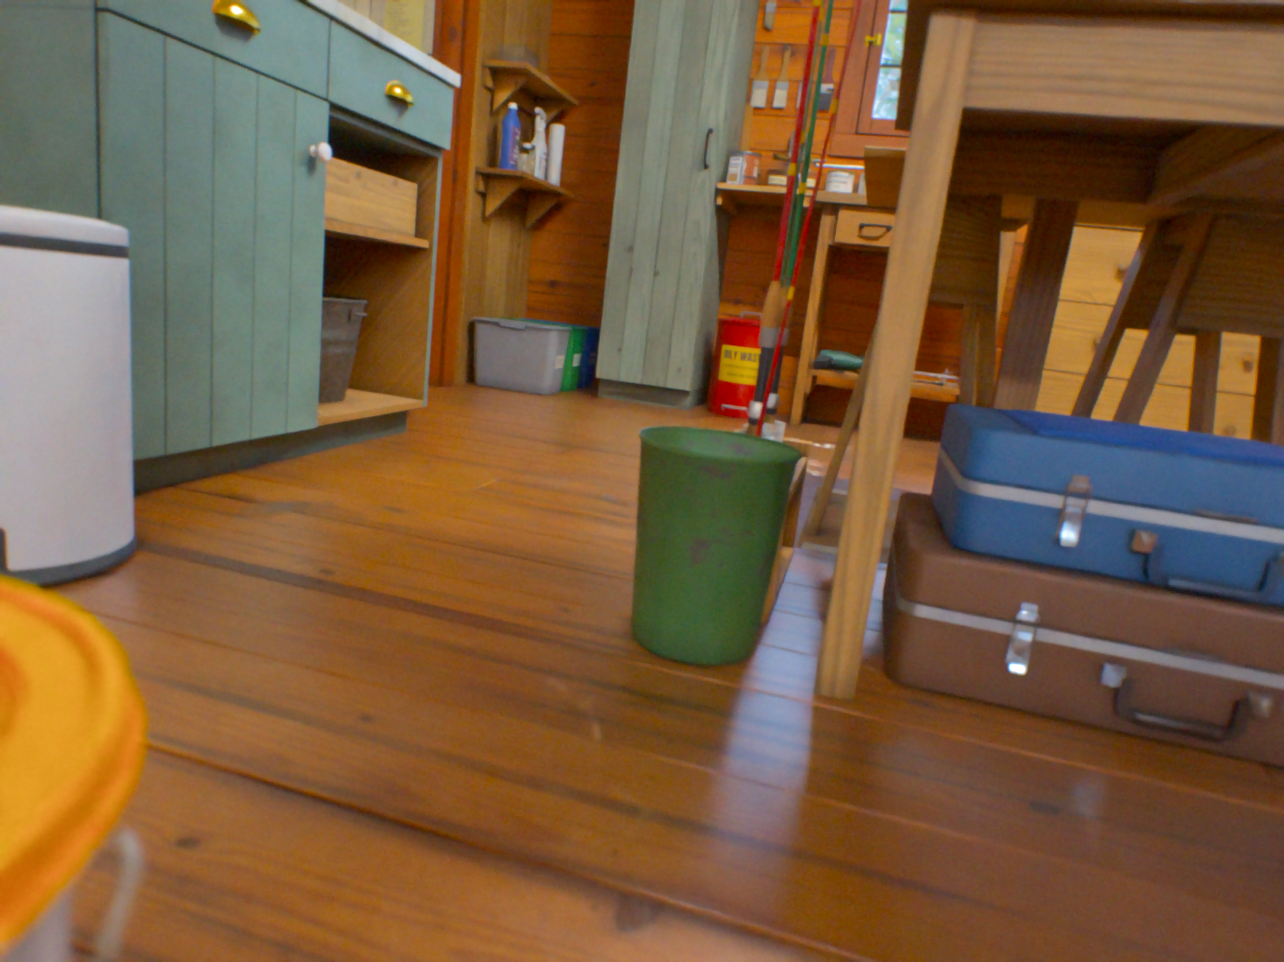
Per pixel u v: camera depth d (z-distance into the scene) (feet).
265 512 4.573
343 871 1.942
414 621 3.380
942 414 11.439
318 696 2.707
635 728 2.746
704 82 10.238
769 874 2.107
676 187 10.544
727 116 10.387
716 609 3.206
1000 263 9.728
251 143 4.733
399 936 1.772
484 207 10.952
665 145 10.492
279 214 5.043
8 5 3.902
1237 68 2.483
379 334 7.202
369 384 7.313
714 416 10.863
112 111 3.878
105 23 3.783
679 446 3.624
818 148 11.284
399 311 7.114
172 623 3.105
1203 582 3.017
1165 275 5.808
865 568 3.014
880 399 2.900
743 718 2.900
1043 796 2.628
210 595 3.396
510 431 7.978
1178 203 3.975
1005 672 3.187
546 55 11.990
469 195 10.515
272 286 5.088
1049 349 9.676
